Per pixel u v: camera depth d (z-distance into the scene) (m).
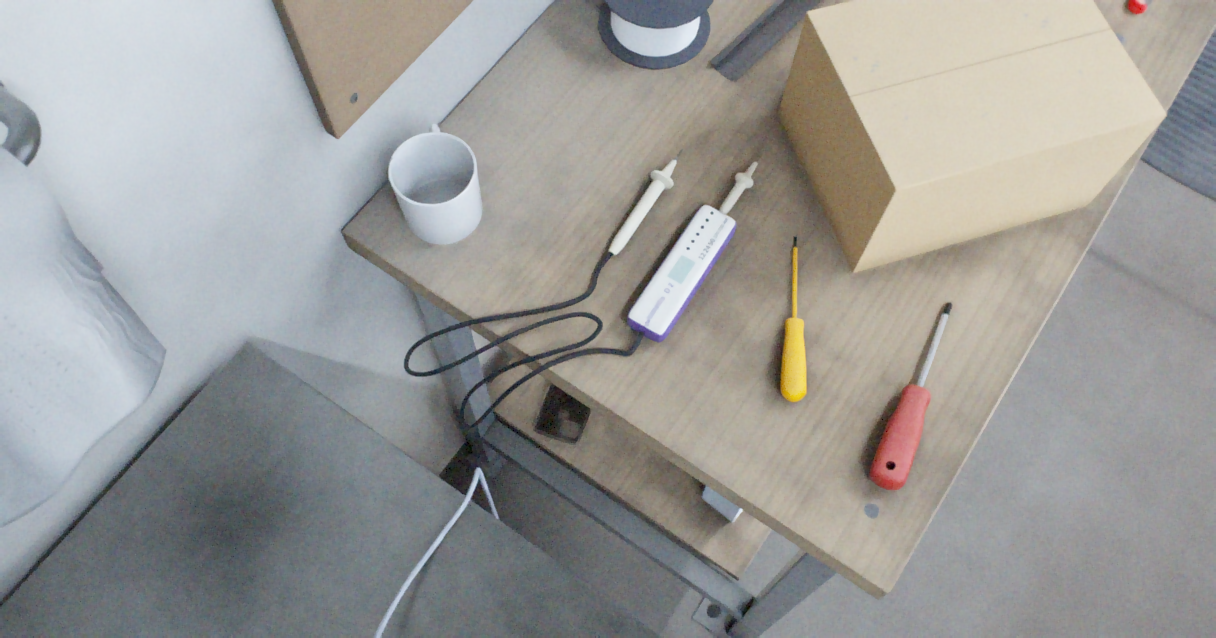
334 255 1.050
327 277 1.063
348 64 0.853
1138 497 1.808
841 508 0.920
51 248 0.571
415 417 1.532
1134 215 2.043
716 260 1.008
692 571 1.548
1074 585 1.744
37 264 0.567
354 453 0.912
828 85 0.945
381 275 1.168
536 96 1.096
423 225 0.986
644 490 1.579
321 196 0.966
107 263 0.763
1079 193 1.012
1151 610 1.729
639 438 0.970
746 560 1.538
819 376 0.971
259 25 0.761
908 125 0.896
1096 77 0.921
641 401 0.958
